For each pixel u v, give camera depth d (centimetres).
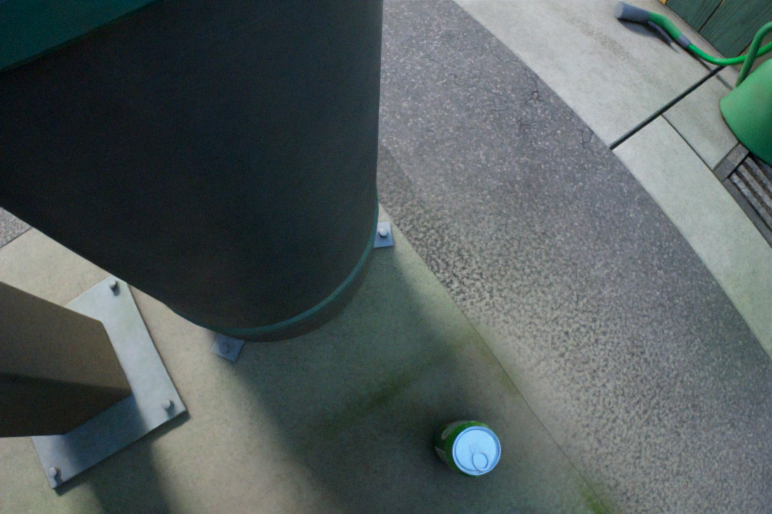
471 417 54.6
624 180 68.8
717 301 60.9
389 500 50.5
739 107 71.1
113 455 50.8
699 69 81.6
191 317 41.6
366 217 39.6
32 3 7.6
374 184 38.6
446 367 57.0
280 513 49.4
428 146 69.7
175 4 10.2
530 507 50.1
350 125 23.6
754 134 70.0
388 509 50.0
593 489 50.6
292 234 27.2
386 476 51.6
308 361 56.9
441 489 51.1
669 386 55.9
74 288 59.4
